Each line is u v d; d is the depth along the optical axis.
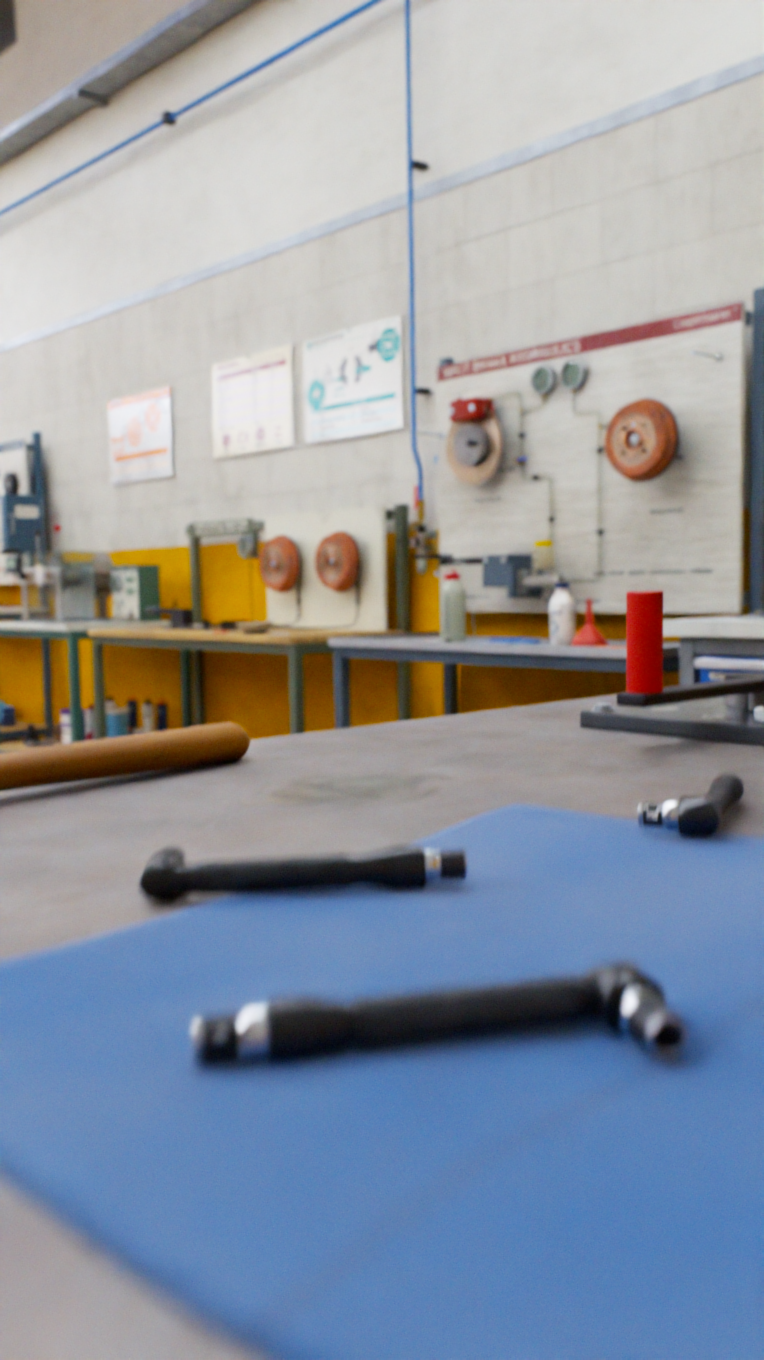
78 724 5.281
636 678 0.723
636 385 3.567
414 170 4.385
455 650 3.523
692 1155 0.215
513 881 0.410
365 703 4.794
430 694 4.508
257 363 5.157
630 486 3.607
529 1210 0.197
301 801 0.572
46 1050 0.269
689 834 0.469
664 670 3.070
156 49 5.405
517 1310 0.170
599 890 0.396
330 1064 0.257
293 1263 0.183
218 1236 0.190
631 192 3.691
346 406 4.736
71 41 6.166
